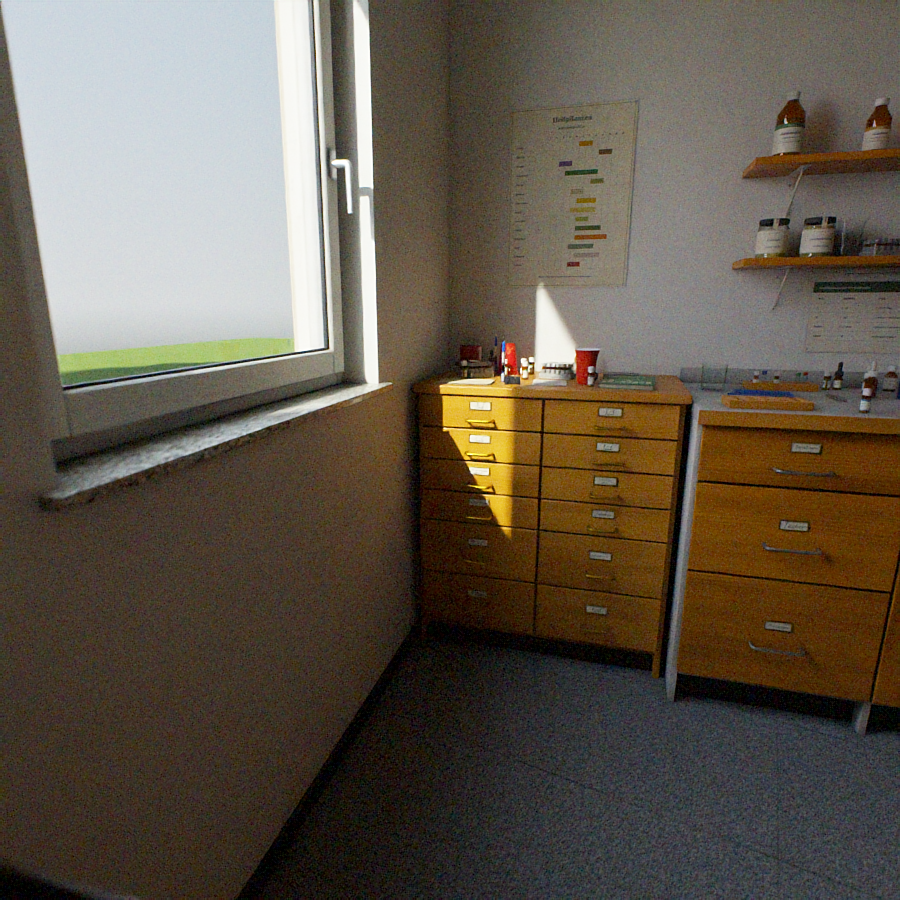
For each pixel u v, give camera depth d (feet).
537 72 6.568
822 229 5.780
